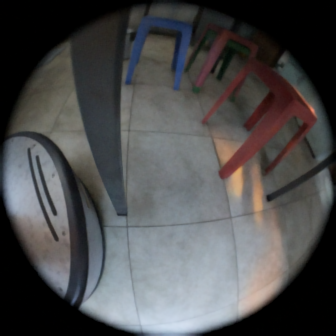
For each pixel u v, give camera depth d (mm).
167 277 408
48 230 185
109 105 99
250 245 518
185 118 759
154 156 611
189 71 1071
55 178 232
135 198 516
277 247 533
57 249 176
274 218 606
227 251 490
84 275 177
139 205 508
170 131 692
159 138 659
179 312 341
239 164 544
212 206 567
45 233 180
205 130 751
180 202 547
